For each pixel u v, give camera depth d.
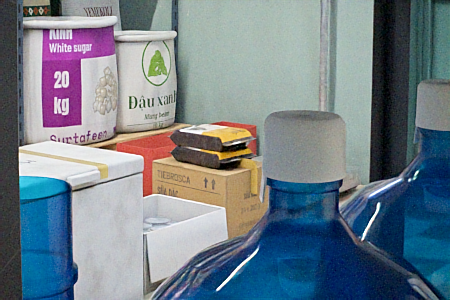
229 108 4.056
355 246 2.882
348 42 3.697
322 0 3.661
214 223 2.628
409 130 3.626
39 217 2.021
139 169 2.297
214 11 4.056
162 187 3.057
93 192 2.163
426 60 3.636
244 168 2.981
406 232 3.040
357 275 2.605
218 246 2.637
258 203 3.010
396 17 1.174
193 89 4.159
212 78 4.094
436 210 3.327
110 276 2.234
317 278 2.578
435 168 3.654
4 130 0.264
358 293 2.459
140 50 3.835
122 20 4.362
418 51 3.628
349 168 3.541
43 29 3.438
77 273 2.135
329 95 3.768
